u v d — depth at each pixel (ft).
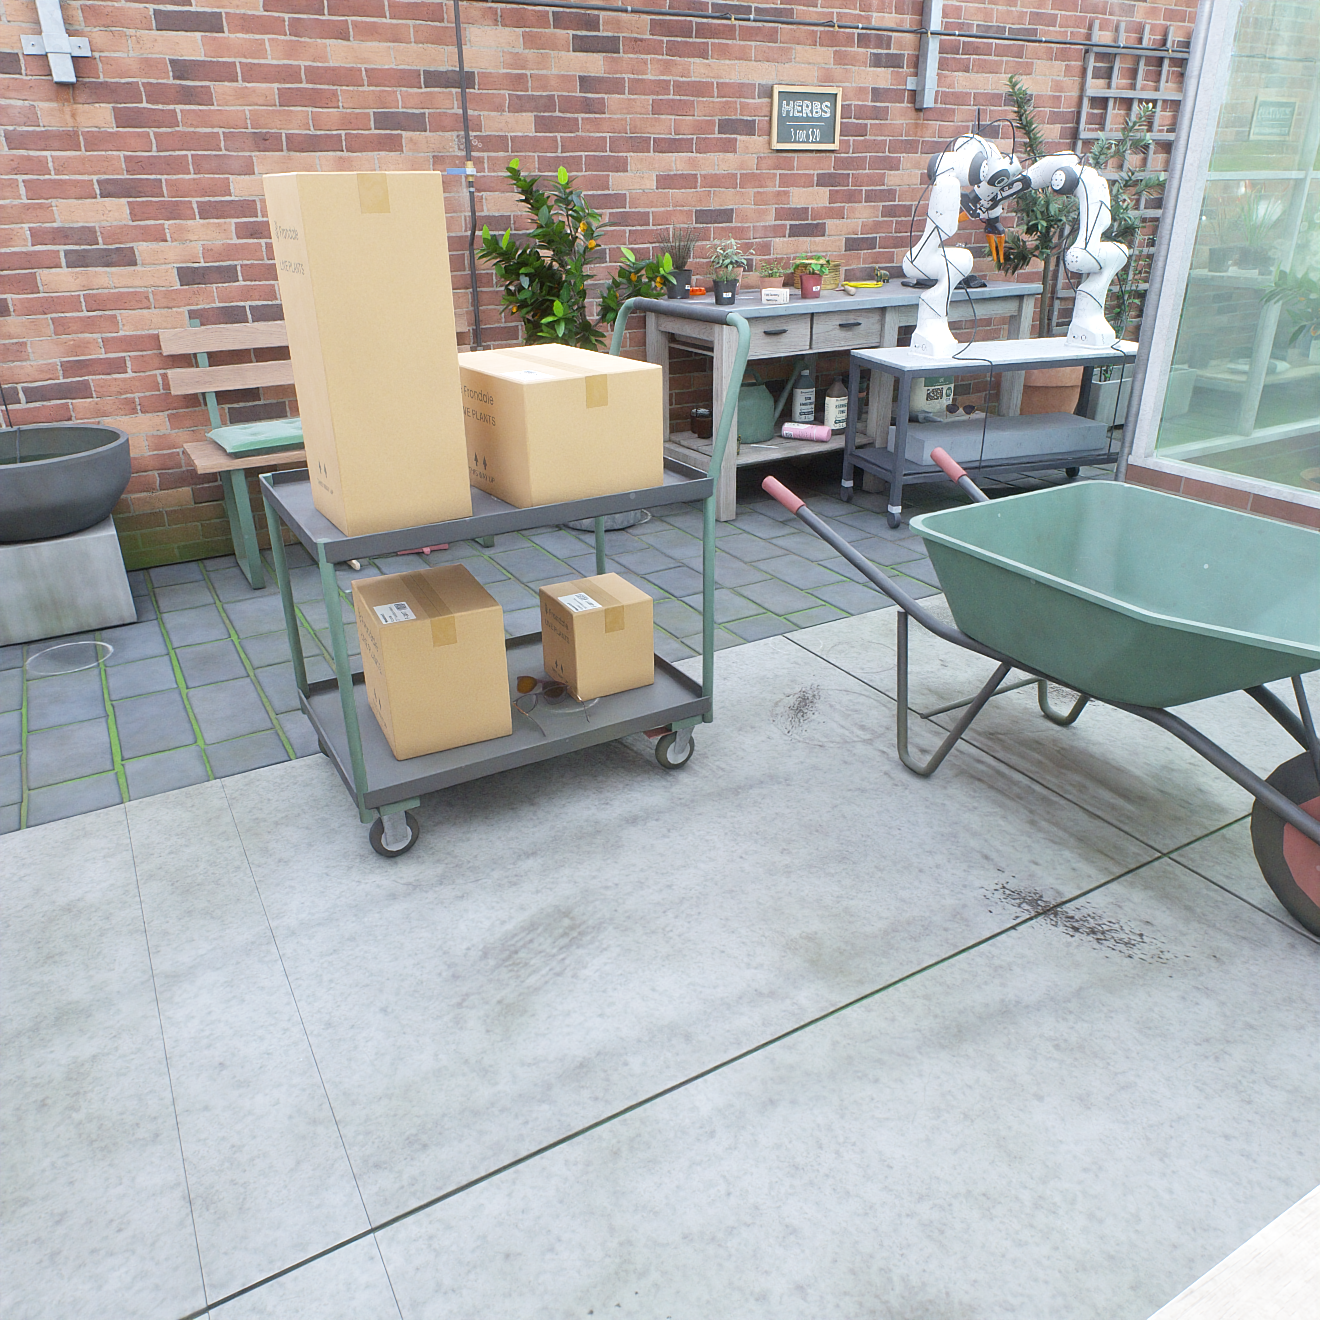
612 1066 5.104
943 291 12.517
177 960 5.862
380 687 6.897
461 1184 4.510
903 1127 4.747
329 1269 4.160
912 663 9.367
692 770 7.697
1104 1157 4.585
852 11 14.098
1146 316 11.284
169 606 10.972
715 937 5.973
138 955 5.906
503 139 12.407
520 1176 4.541
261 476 6.983
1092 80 16.652
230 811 7.278
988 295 14.282
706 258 14.333
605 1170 4.562
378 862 6.695
